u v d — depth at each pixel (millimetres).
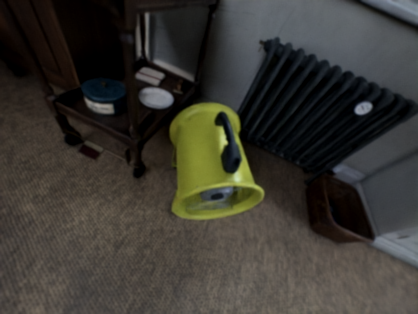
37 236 603
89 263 598
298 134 954
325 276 813
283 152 1116
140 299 578
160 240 706
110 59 976
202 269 685
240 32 862
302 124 955
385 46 718
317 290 763
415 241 878
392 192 978
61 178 746
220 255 737
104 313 534
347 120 818
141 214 748
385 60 748
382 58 747
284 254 822
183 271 663
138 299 577
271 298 692
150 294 593
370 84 743
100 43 871
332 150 1000
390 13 636
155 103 867
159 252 679
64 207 681
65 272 567
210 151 589
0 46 874
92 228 664
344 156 953
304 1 710
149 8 391
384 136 962
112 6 310
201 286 649
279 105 883
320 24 741
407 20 632
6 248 562
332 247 925
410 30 665
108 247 642
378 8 639
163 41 1028
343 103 774
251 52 906
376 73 788
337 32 740
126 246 660
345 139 927
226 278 690
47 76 908
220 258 730
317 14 723
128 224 709
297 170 1248
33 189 689
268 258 788
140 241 684
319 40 778
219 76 1056
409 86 779
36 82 1050
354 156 1108
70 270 573
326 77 753
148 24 990
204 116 704
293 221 957
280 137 1012
